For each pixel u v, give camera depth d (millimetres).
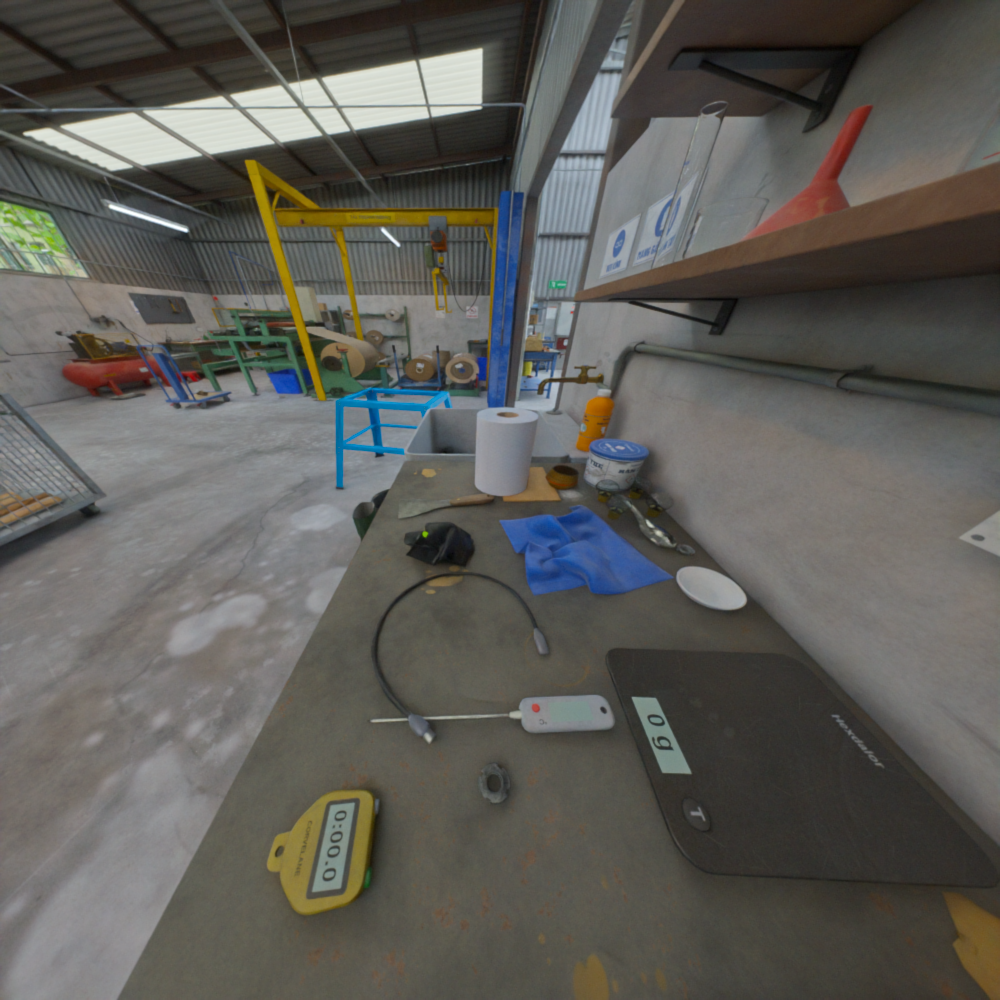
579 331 1240
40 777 763
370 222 3928
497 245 2993
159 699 922
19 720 872
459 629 395
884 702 301
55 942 561
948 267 214
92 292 4648
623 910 206
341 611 418
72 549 1524
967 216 117
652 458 705
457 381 4799
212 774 770
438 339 7141
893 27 309
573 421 1205
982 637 245
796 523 388
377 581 467
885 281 285
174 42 2739
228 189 5196
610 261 959
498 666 352
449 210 3832
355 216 3896
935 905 209
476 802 252
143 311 5341
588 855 228
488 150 4817
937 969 188
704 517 542
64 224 4316
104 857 650
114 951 553
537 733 295
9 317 3833
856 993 181
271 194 5591
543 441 1203
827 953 193
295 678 340
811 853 220
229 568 1412
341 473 2025
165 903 599
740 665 341
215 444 2831
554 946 194
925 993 181
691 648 373
